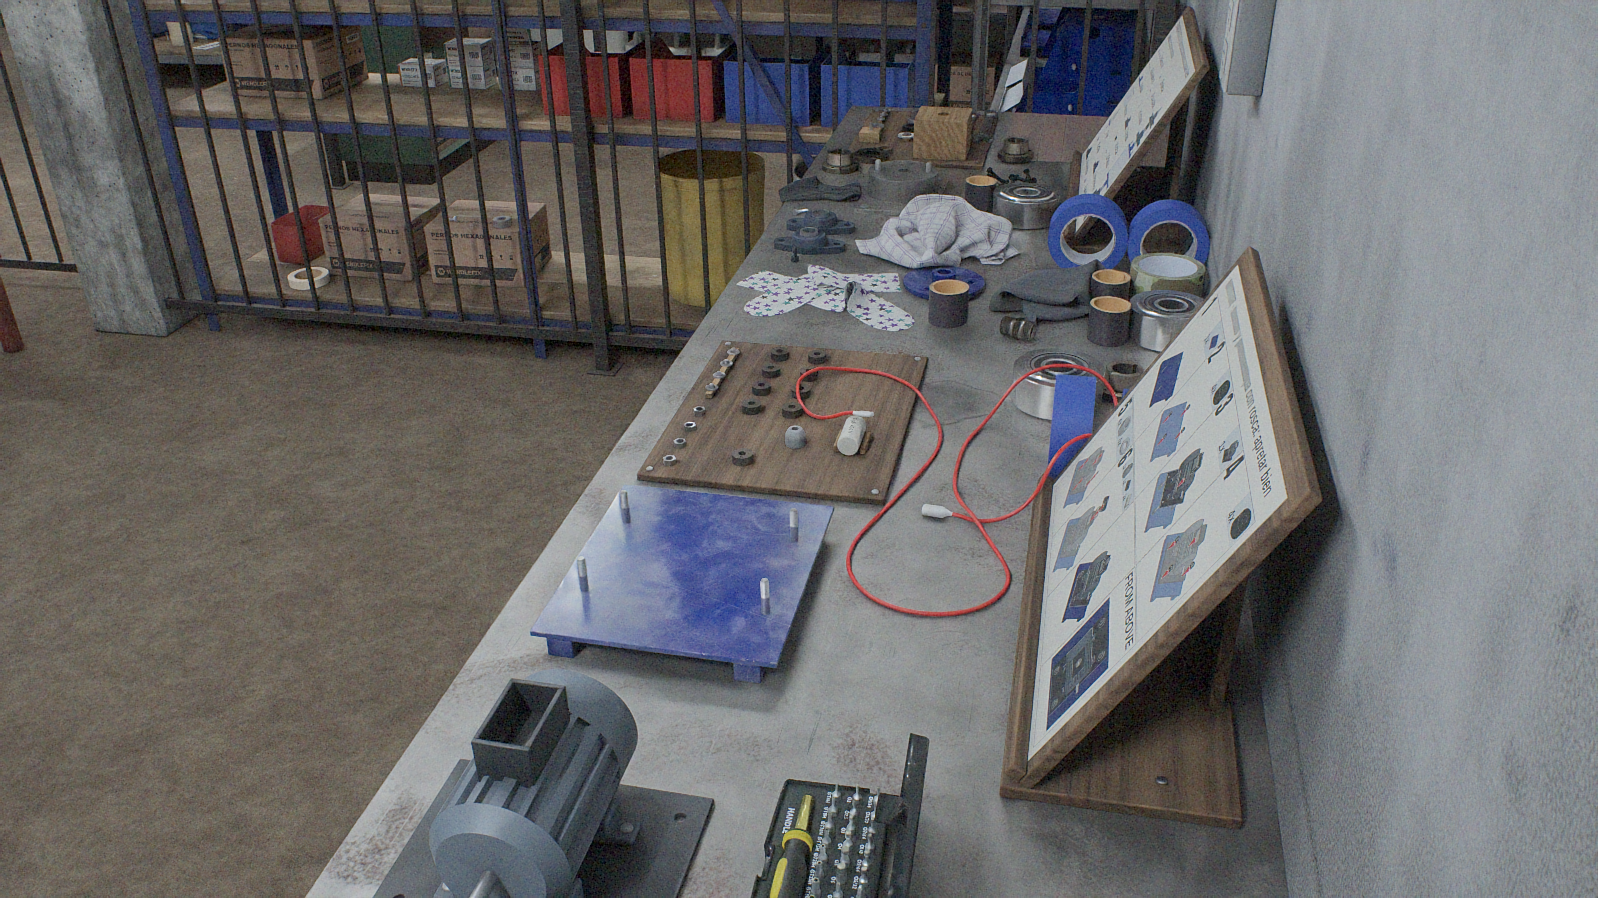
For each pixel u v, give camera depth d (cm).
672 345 335.4
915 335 174.8
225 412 326.6
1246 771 101.5
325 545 272.2
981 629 118.2
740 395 158.1
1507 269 57.9
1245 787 100.0
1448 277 67.0
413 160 484.0
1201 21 232.4
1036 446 147.7
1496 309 58.9
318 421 321.4
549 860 83.8
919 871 93.3
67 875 193.1
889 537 131.7
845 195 224.2
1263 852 94.1
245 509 285.4
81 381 344.1
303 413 325.4
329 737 220.0
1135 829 96.4
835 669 113.5
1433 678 63.0
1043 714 101.5
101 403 332.4
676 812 98.2
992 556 128.4
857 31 289.3
